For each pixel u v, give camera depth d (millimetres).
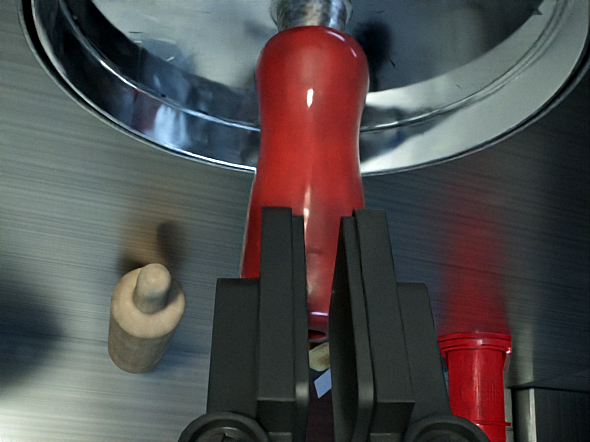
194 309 505
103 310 521
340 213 154
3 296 497
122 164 289
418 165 234
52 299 498
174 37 199
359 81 170
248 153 241
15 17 201
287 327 101
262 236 114
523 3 179
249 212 161
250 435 94
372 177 290
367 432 101
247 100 229
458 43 195
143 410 622
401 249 368
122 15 191
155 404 627
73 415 599
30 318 558
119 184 308
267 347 99
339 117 164
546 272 392
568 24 181
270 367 96
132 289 404
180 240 371
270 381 95
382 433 99
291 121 162
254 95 226
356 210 120
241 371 105
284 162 158
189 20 192
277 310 104
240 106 232
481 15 184
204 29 195
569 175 279
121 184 308
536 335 532
